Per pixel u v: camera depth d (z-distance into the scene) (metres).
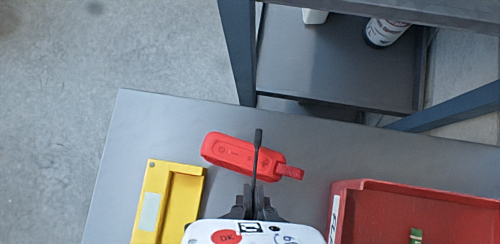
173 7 1.401
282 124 0.417
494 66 0.496
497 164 0.398
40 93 1.351
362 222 0.388
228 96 1.318
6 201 1.273
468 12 0.307
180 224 0.387
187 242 0.181
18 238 1.244
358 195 0.394
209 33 1.372
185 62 1.352
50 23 1.410
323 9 0.338
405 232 0.383
